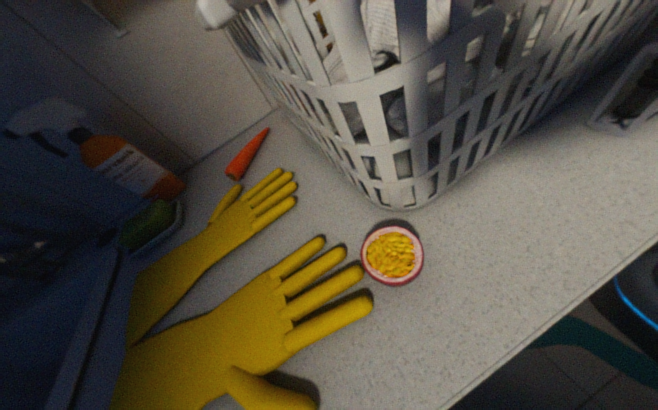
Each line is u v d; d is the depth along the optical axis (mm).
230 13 132
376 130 126
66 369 268
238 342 191
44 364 475
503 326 144
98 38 349
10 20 303
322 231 252
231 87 476
